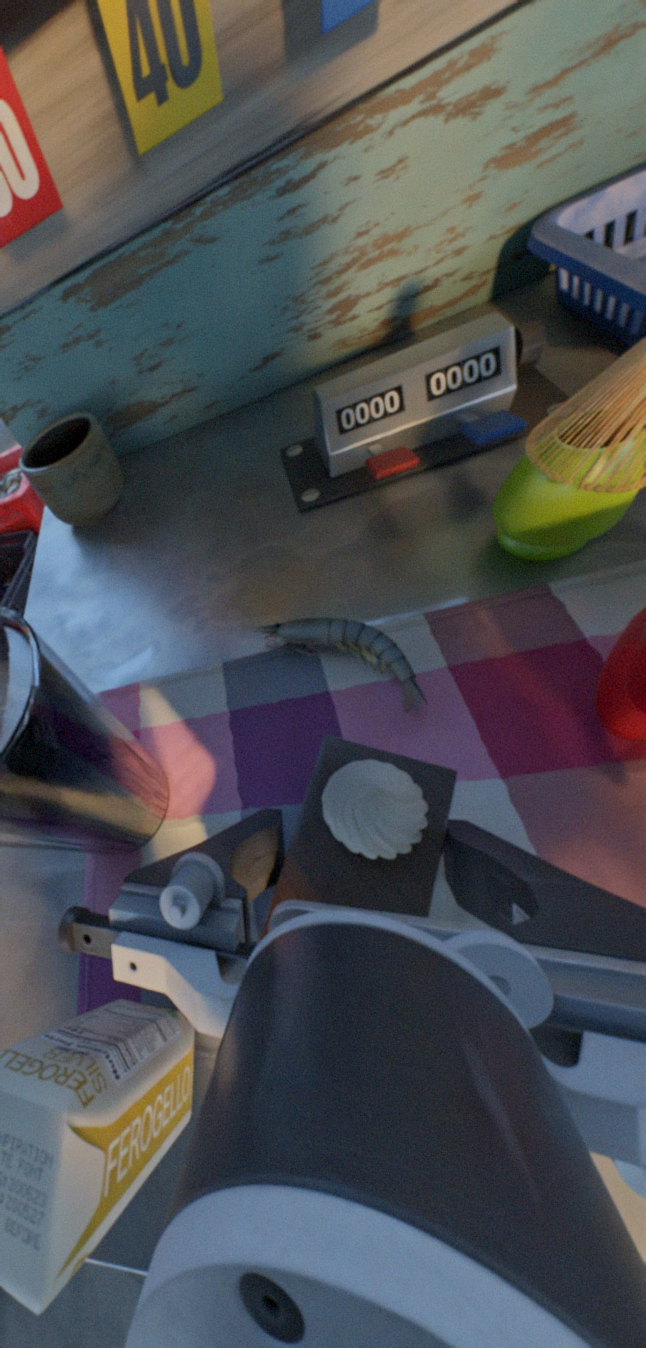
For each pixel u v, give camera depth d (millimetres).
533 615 213
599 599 205
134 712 278
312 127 275
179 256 317
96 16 231
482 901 134
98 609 344
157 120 224
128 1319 690
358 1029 55
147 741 263
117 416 416
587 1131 65
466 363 261
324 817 160
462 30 240
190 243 311
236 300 341
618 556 212
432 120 267
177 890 107
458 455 277
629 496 188
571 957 85
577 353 285
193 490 374
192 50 206
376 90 262
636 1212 122
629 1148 63
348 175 286
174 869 121
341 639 233
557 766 179
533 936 91
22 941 231
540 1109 50
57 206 249
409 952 70
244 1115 50
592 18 238
